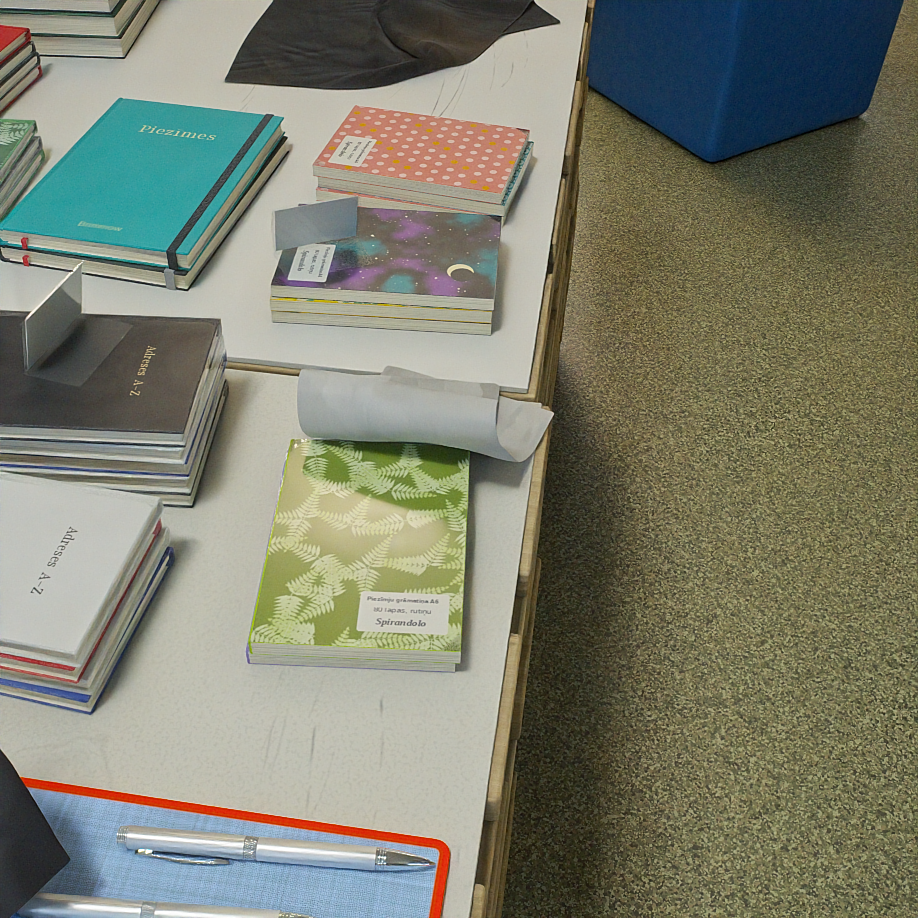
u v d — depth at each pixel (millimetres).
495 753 554
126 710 562
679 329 1767
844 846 1145
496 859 668
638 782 1194
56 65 1077
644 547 1435
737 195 2065
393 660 576
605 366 1696
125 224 821
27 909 475
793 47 2049
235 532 650
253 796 530
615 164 2135
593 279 1859
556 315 1095
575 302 1811
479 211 881
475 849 514
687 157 2162
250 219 886
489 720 564
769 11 1956
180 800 528
